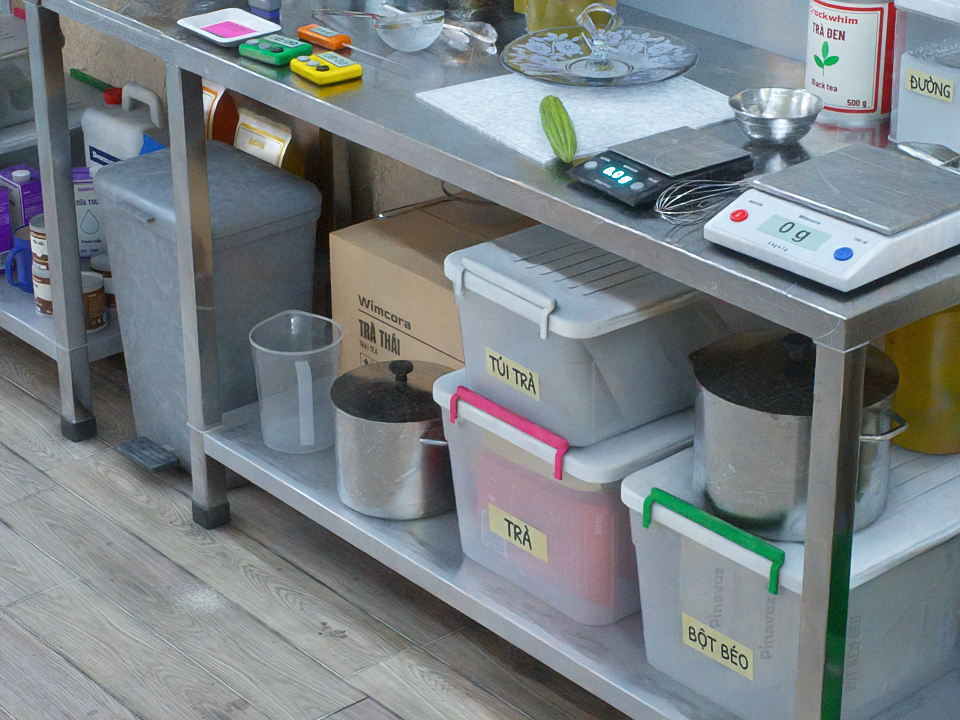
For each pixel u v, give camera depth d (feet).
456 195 12.462
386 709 10.779
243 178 12.315
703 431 9.366
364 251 11.818
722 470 9.307
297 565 11.943
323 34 11.028
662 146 9.537
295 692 10.908
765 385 9.198
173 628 11.413
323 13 11.408
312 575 11.853
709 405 9.273
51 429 13.314
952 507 9.539
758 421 9.105
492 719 10.702
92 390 13.755
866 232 8.570
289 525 12.312
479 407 10.343
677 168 9.314
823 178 8.952
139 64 15.476
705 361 9.453
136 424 13.101
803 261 8.527
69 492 12.648
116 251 12.594
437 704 10.813
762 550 9.179
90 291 13.043
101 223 13.963
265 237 12.132
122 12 11.544
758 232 8.722
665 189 9.235
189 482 12.740
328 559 11.995
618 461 9.912
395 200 13.695
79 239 13.991
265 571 11.892
